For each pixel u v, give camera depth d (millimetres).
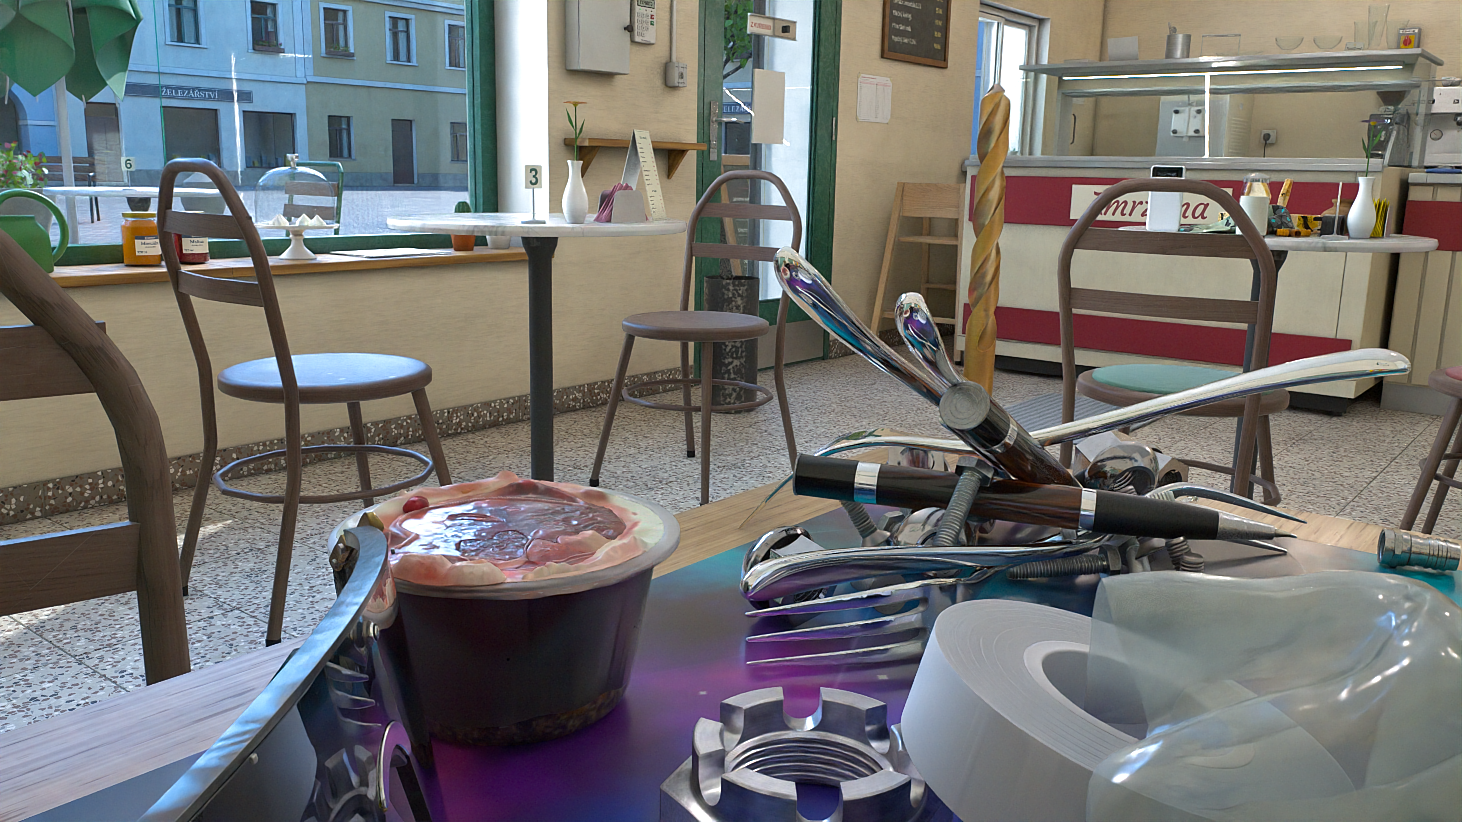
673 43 4269
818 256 5226
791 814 185
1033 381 4929
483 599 218
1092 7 7193
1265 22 6765
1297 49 6680
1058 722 180
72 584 649
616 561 228
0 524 2717
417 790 145
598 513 259
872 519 394
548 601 221
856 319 287
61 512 2821
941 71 5851
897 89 5549
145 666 671
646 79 4204
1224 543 376
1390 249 2387
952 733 185
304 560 2528
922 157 5822
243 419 3163
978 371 455
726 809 191
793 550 297
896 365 306
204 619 2192
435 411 3662
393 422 3542
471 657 223
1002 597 324
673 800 201
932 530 317
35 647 2052
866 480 335
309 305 3272
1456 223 4241
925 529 318
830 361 5341
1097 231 2144
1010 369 5223
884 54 5383
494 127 4019
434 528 246
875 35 5336
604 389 4248
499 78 3986
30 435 2747
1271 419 4243
